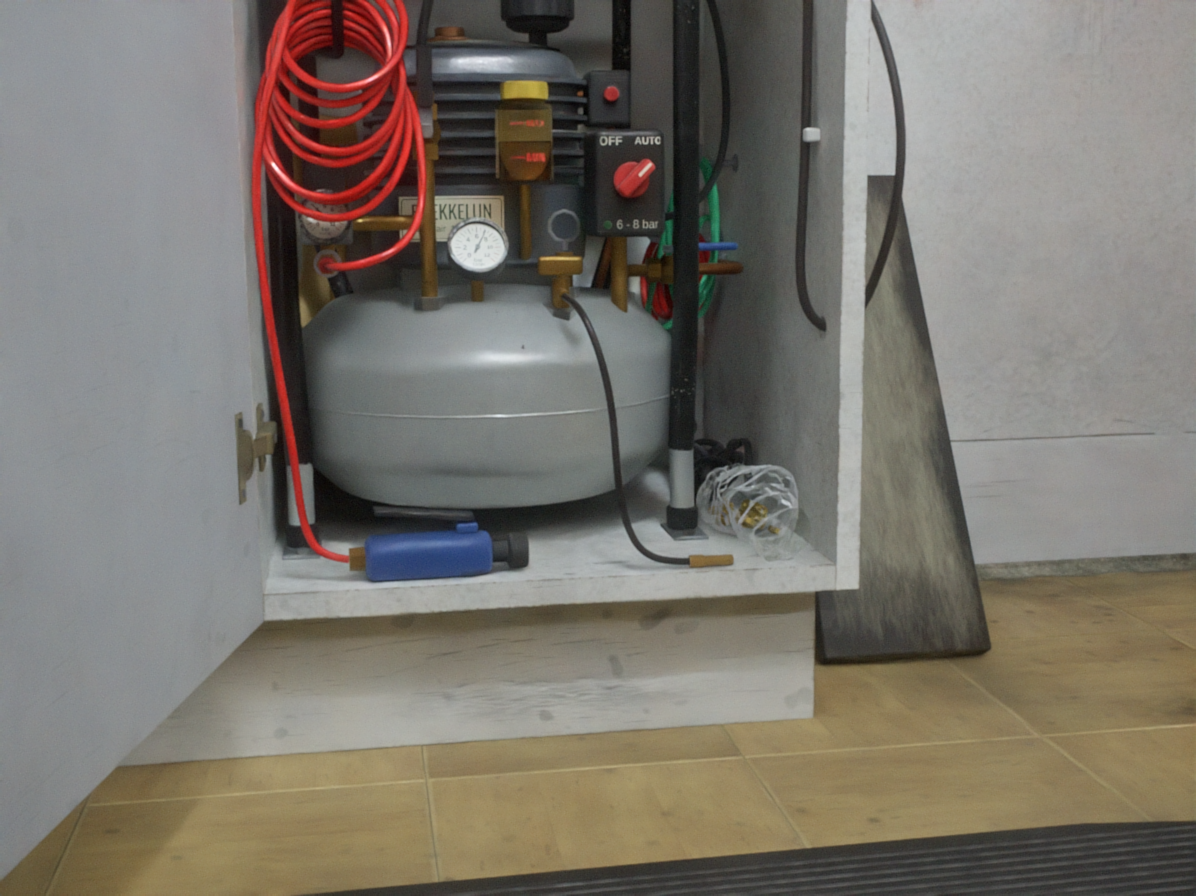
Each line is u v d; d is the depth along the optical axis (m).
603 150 1.156
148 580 0.820
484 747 1.134
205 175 0.915
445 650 1.129
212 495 0.928
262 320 1.167
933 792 1.039
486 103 1.187
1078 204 1.589
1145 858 0.922
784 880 0.895
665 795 1.039
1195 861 0.917
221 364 0.946
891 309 1.450
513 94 1.142
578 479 1.169
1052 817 0.996
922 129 1.547
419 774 1.082
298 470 1.063
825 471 1.139
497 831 0.983
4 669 0.649
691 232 1.193
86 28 0.736
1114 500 1.641
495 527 1.260
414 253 1.201
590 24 1.453
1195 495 1.656
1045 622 1.447
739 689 1.173
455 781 1.068
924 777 1.066
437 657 1.129
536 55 1.197
